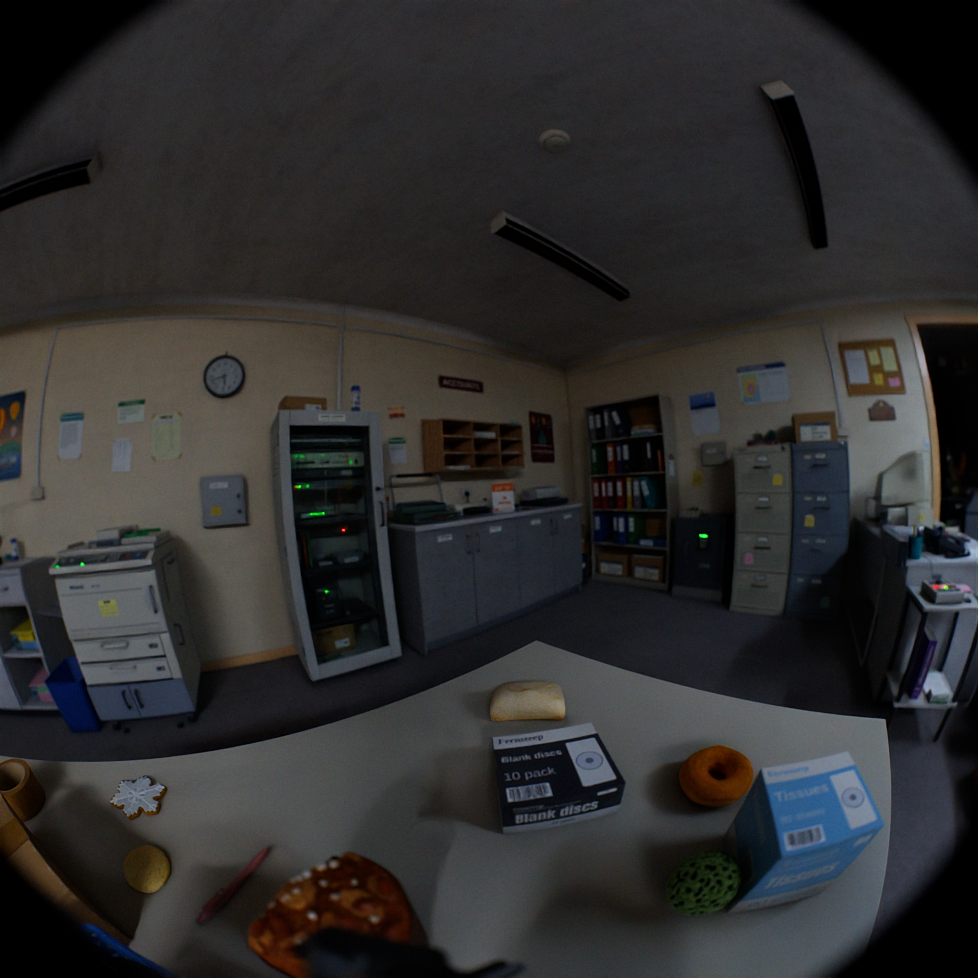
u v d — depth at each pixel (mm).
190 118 379
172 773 259
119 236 737
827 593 1561
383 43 371
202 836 178
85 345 1086
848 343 1539
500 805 283
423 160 1024
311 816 271
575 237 1648
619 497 3333
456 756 415
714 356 2639
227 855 167
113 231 678
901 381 1182
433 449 2698
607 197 1257
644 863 187
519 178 1174
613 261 1871
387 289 2174
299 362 2160
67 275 684
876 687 695
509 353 3482
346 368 2395
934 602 416
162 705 1012
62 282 695
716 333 2572
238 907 104
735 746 316
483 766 391
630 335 3138
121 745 736
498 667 687
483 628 2550
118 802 147
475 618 2412
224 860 158
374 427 1981
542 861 220
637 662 1803
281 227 1274
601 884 175
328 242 1517
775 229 1105
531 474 3661
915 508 873
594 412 3482
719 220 1221
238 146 646
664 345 3036
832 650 1215
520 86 619
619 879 175
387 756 411
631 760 359
